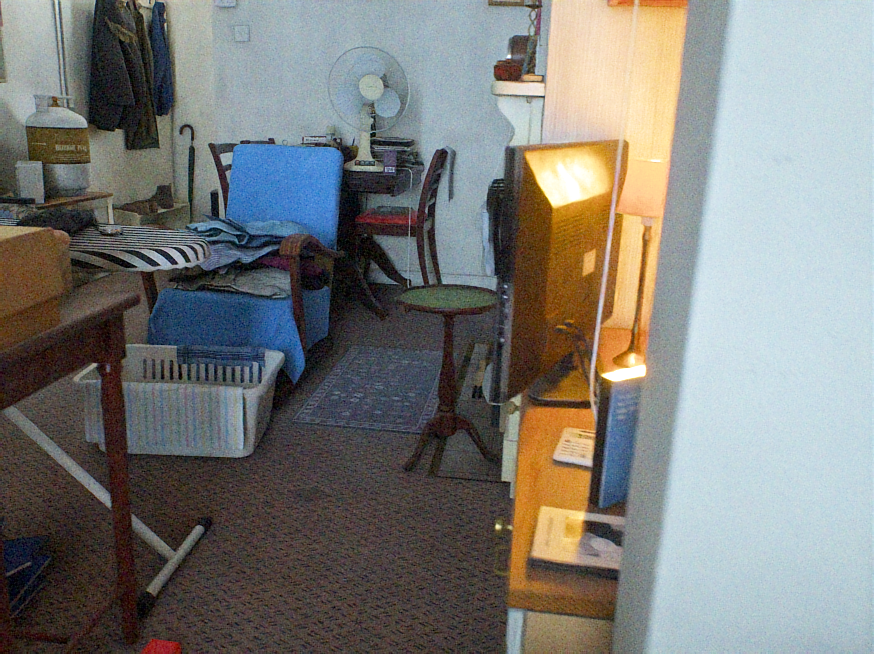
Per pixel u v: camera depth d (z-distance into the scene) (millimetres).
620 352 1839
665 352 693
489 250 3021
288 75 4634
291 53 4598
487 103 4533
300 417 2728
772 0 532
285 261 3008
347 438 2587
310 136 4662
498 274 1269
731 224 575
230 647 1575
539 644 924
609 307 1800
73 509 2073
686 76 690
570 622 911
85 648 1555
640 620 719
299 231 3051
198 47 6059
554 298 1395
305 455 2449
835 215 564
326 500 2176
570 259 1448
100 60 4907
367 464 2405
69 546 1903
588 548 974
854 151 551
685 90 690
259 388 2323
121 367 1421
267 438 2561
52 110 4333
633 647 747
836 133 549
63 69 4793
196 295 2887
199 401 2290
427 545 1973
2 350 1072
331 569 1854
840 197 560
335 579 1815
